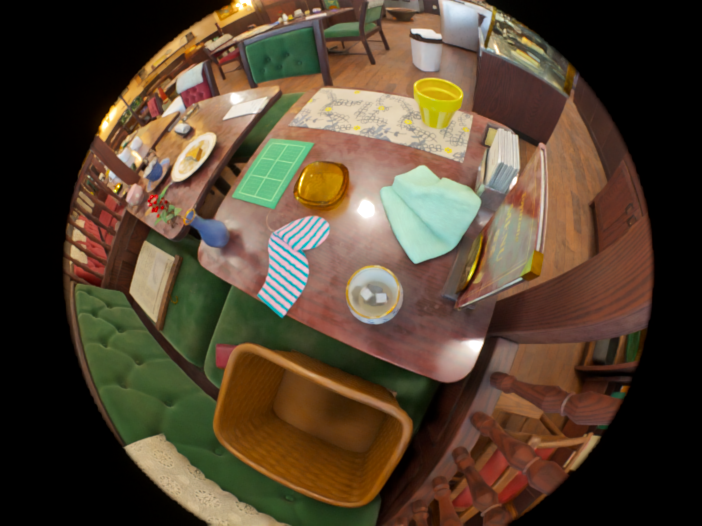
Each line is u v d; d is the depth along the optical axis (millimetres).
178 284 707
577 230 943
